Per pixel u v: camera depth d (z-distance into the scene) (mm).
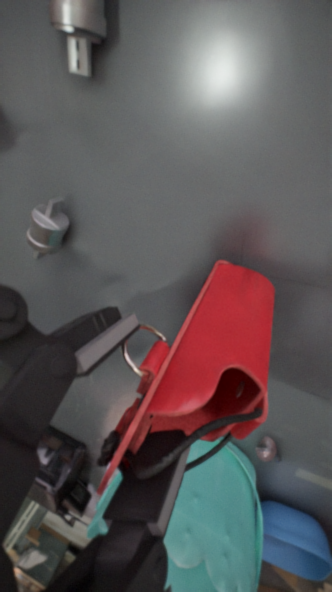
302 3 120
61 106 182
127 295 255
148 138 173
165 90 156
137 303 256
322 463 284
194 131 162
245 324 136
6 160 222
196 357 110
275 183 161
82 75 167
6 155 219
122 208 207
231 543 247
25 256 277
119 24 147
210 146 163
